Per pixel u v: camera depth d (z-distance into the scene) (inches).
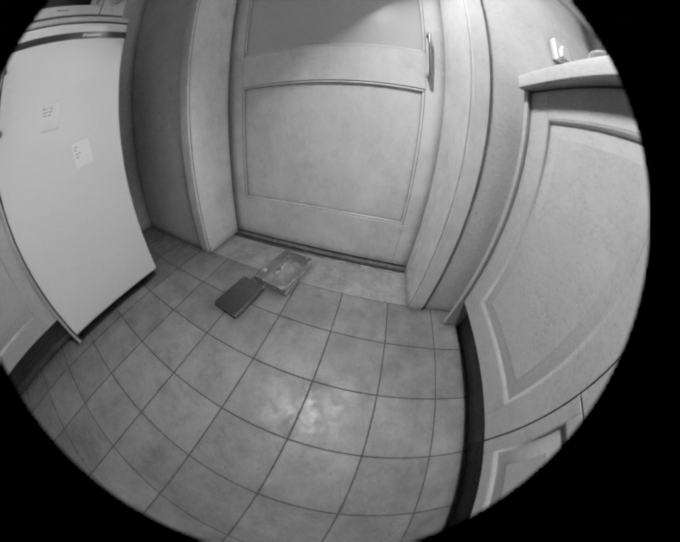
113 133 16.48
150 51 22.50
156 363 15.25
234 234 45.91
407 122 26.57
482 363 11.12
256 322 24.74
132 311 21.09
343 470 7.12
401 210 33.08
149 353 16.11
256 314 26.03
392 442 9.40
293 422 12.57
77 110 9.47
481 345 12.81
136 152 36.34
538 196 9.53
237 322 24.30
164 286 27.85
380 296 30.13
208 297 27.68
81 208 13.84
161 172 34.84
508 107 11.74
